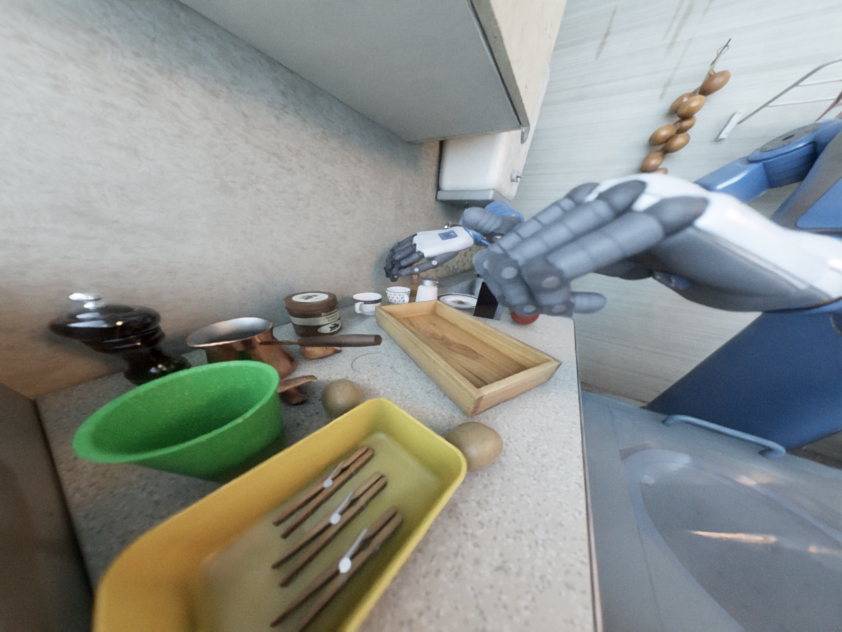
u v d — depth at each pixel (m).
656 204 0.086
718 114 0.727
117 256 0.232
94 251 0.220
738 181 0.491
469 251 1.085
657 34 0.708
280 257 0.368
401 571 0.126
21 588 0.094
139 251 0.243
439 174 0.625
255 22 0.220
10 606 0.087
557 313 0.133
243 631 0.103
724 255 0.089
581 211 0.107
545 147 0.967
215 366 0.160
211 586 0.114
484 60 0.247
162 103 0.218
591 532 0.148
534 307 0.147
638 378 1.264
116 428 0.119
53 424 0.196
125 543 0.129
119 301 0.245
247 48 0.249
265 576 0.119
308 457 0.155
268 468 0.134
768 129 0.698
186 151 0.242
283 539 0.133
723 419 0.644
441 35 0.219
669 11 0.679
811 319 0.512
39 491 0.141
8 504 0.119
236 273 0.325
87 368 0.245
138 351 0.208
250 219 0.314
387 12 0.200
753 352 0.596
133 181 0.222
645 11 0.698
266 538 0.133
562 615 0.115
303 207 0.366
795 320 0.534
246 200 0.302
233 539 0.131
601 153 0.896
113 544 0.128
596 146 0.893
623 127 0.835
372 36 0.226
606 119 0.846
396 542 0.135
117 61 0.192
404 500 0.157
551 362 0.275
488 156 0.539
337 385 0.214
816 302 0.112
